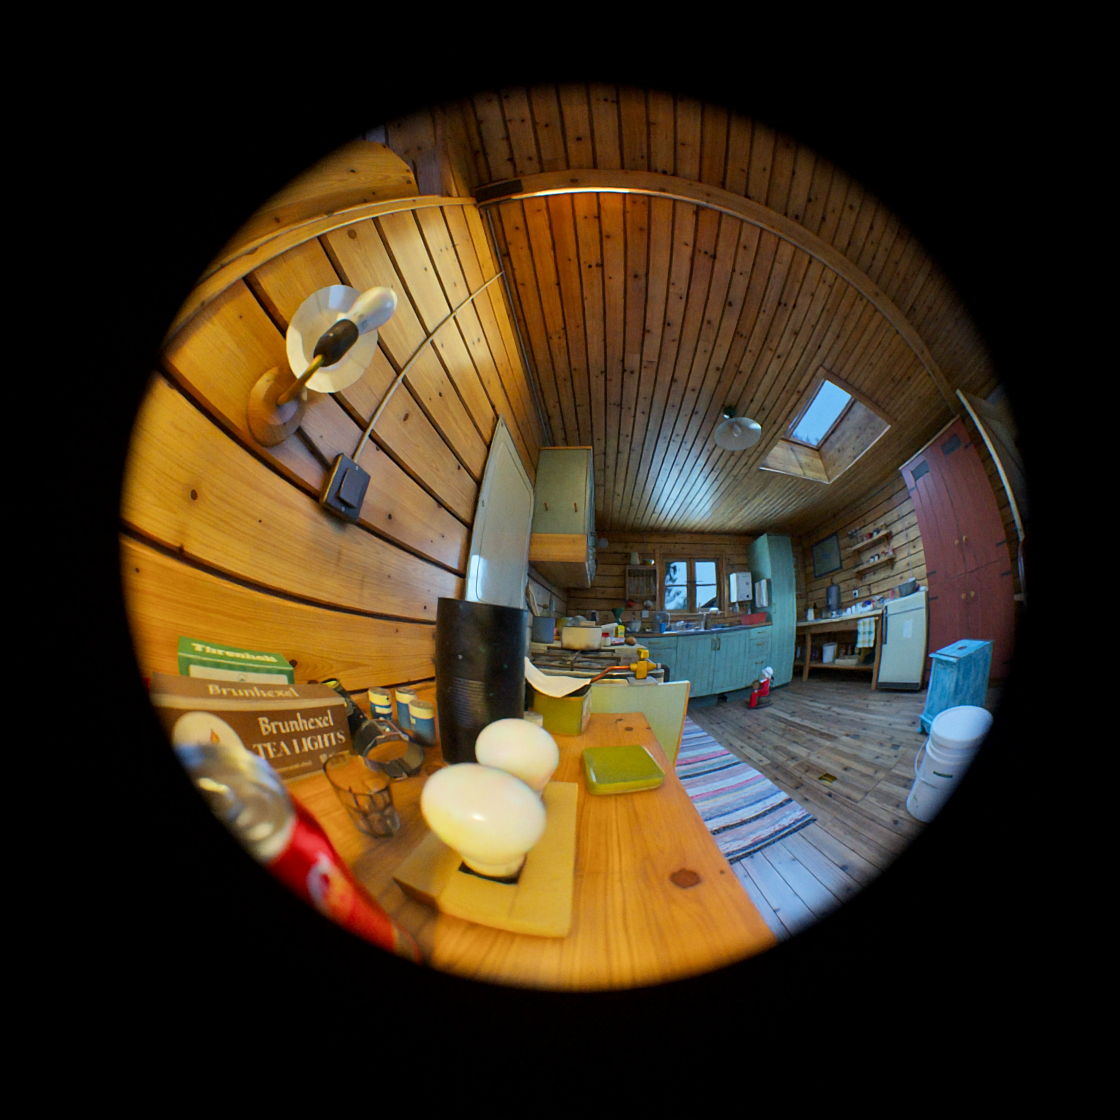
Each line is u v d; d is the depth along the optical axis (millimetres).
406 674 398
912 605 553
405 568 445
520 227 380
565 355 1085
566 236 440
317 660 188
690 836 73
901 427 564
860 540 1653
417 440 453
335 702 115
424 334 366
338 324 91
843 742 470
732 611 2958
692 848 58
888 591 1118
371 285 158
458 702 195
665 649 2391
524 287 688
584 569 1499
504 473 961
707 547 3256
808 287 309
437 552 568
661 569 3225
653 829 94
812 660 2116
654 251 470
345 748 99
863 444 1041
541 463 1534
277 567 146
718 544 3272
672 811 115
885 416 616
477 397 696
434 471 536
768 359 827
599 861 61
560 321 882
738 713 1737
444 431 553
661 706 467
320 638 205
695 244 384
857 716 601
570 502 1441
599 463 2029
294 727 56
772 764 705
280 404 100
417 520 485
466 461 689
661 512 2816
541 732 143
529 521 1354
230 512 68
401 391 363
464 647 212
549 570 1582
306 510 199
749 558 3078
